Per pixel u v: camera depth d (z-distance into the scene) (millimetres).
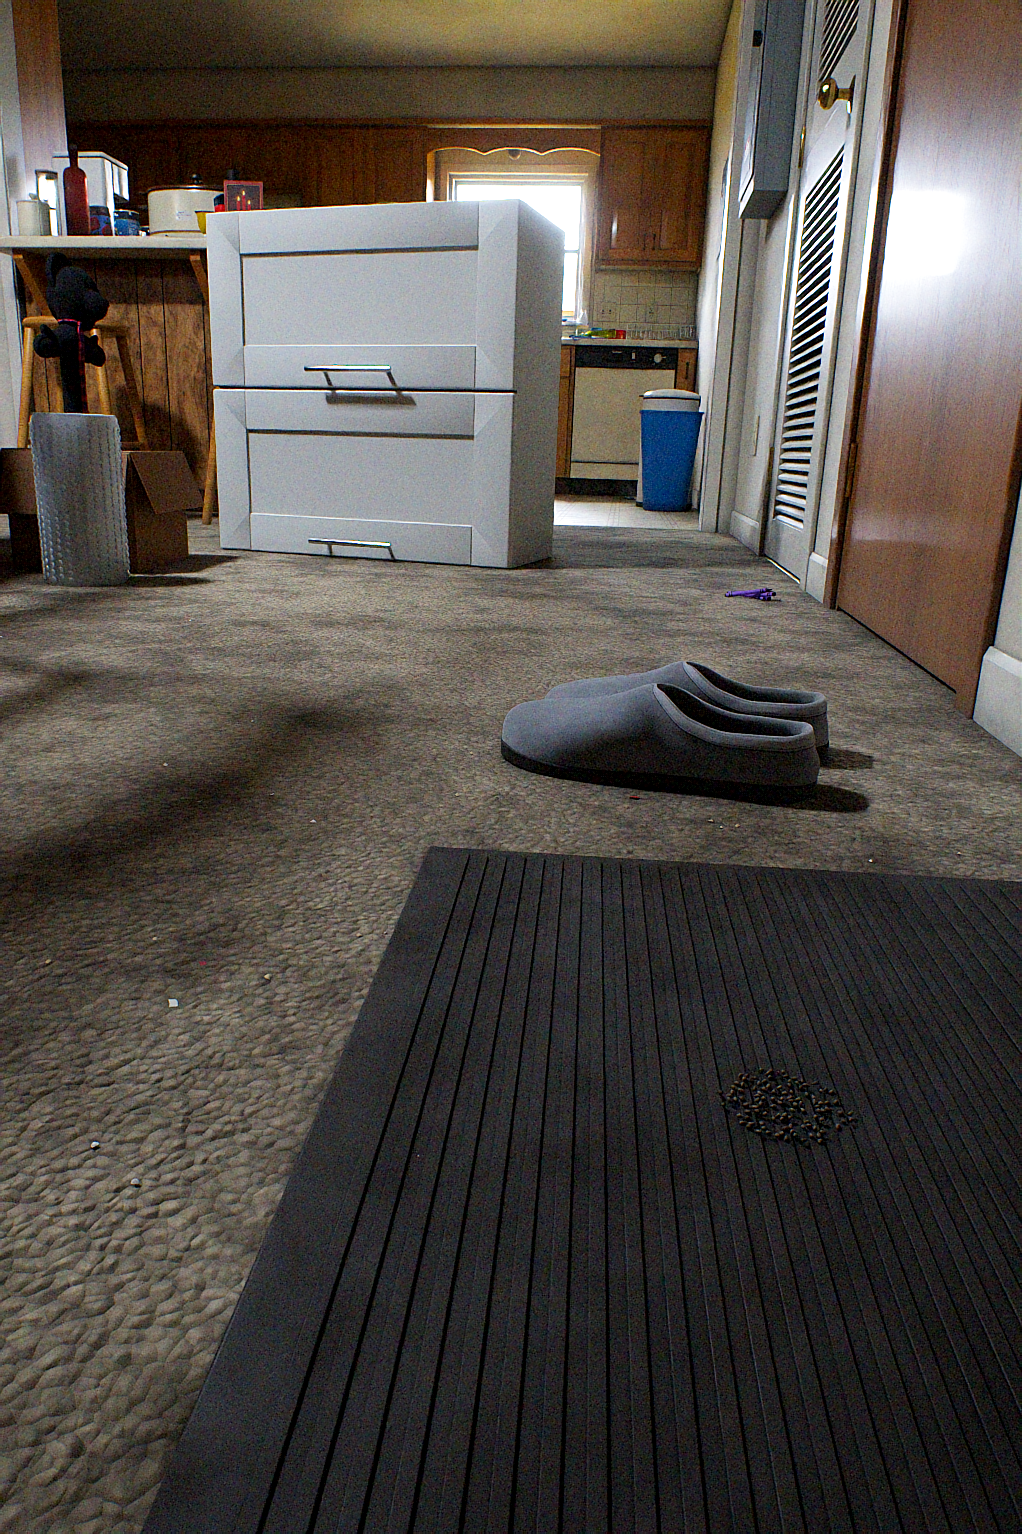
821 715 915
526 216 2134
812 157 2391
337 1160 386
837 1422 286
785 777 805
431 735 968
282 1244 344
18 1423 279
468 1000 498
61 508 1795
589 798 806
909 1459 274
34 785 790
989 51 1185
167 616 1554
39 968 520
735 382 3497
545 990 510
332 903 607
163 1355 303
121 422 3774
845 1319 321
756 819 772
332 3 5149
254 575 2058
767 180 2755
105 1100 419
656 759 828
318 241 2244
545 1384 293
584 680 991
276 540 2480
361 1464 268
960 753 969
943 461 1280
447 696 1121
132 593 1774
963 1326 319
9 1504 257
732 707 917
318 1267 335
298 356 2332
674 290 6502
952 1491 267
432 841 708
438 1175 380
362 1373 296
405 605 1743
